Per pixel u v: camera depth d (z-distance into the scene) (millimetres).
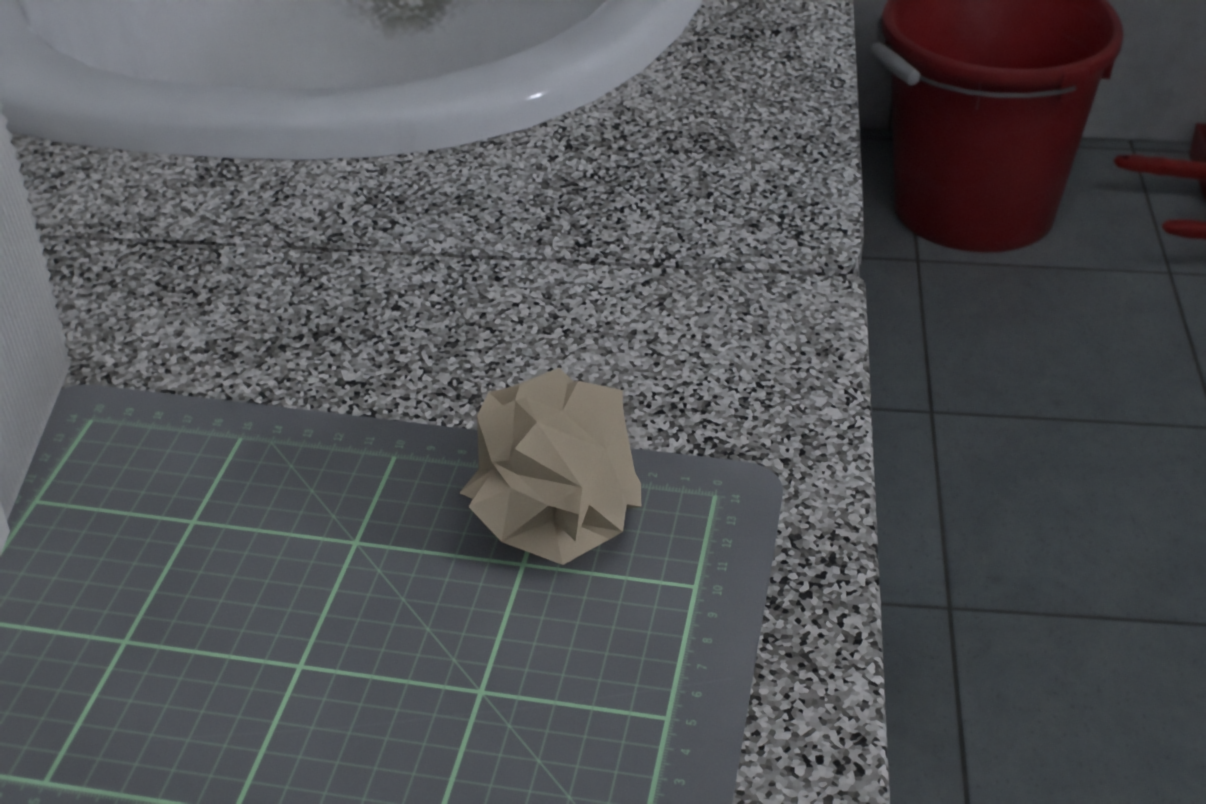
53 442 540
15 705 453
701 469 529
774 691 459
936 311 2040
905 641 1611
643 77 740
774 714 453
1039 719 1534
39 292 542
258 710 451
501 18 1065
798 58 754
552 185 669
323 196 663
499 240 637
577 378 570
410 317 598
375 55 1044
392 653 467
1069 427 1865
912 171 2121
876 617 482
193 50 1008
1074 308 2044
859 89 2354
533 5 1062
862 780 435
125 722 448
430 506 515
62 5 868
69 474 527
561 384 504
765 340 587
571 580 490
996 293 2069
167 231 643
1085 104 2038
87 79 704
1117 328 2011
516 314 599
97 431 544
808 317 597
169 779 433
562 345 585
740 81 737
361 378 570
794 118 711
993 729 1525
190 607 482
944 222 2127
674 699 454
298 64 1033
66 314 600
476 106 691
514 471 483
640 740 443
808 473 531
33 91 696
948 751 1506
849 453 539
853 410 556
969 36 2203
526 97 699
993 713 1540
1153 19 2254
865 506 519
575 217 650
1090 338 1995
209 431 544
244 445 538
